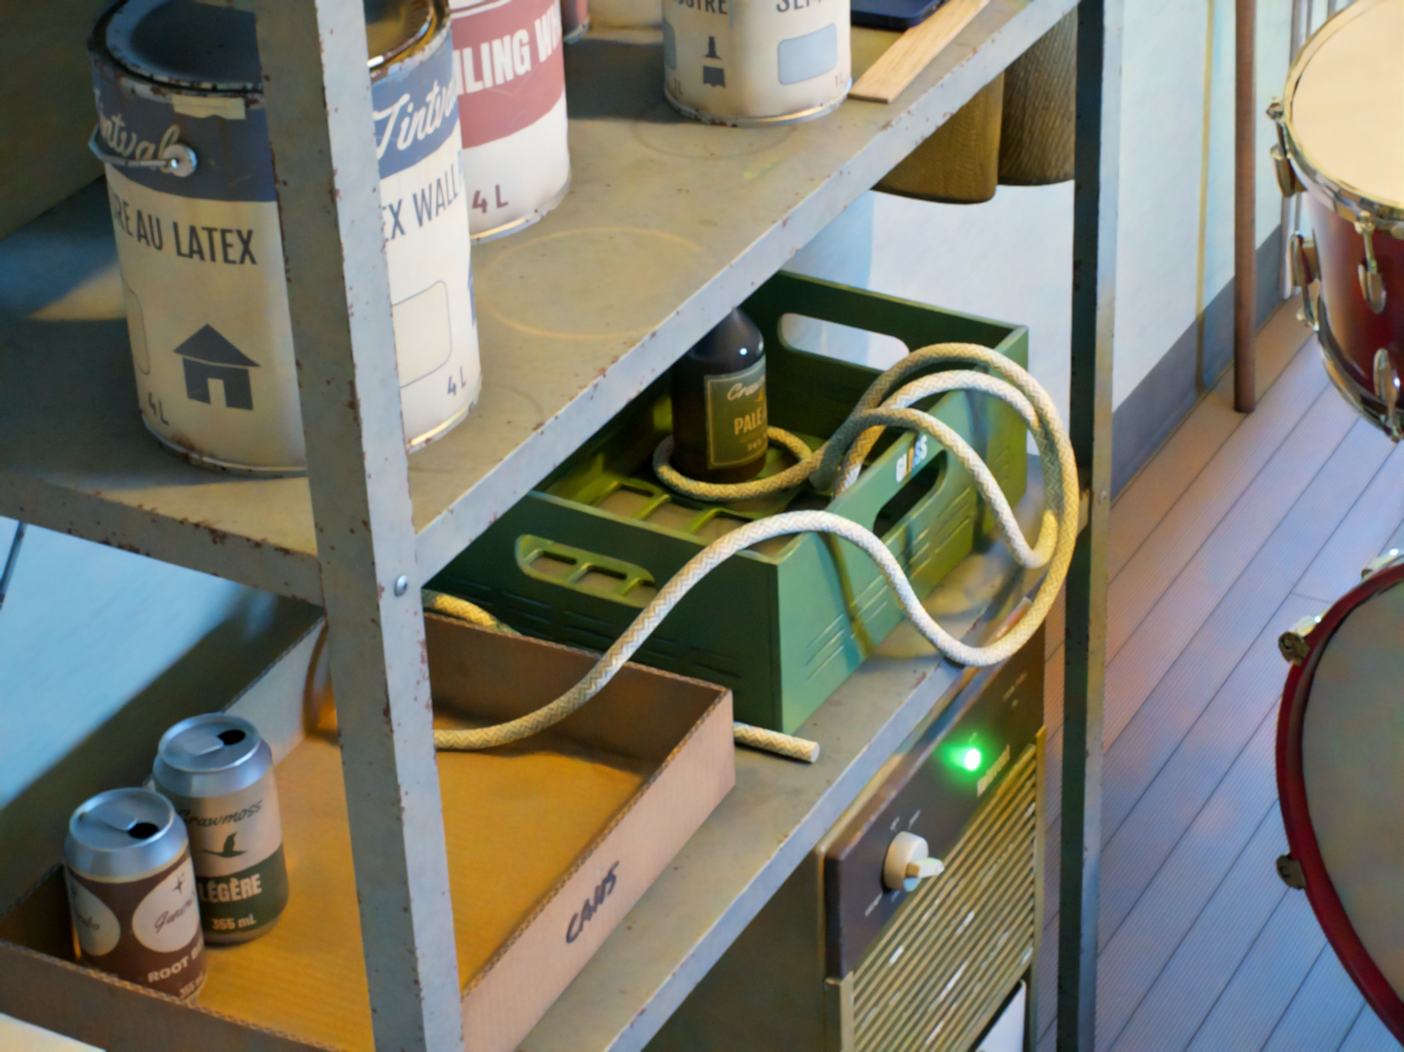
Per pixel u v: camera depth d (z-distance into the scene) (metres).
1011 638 2.180
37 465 1.592
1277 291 3.944
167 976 1.833
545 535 2.089
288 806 2.023
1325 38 2.336
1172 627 3.360
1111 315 2.266
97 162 1.910
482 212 1.768
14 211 1.854
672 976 1.880
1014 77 2.591
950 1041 2.385
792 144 1.867
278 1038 1.740
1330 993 2.864
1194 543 3.495
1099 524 2.340
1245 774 3.141
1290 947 2.919
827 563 2.059
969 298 3.114
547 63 1.769
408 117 1.512
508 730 2.049
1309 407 3.730
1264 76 3.734
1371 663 2.572
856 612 2.113
